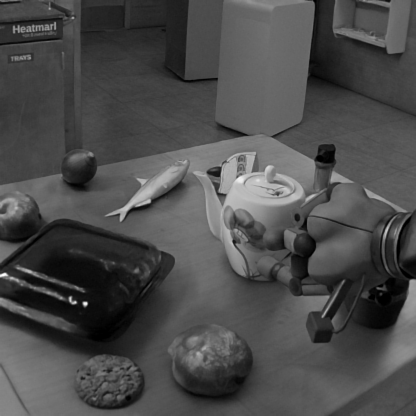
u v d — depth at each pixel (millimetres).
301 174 1214
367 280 494
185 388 617
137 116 3854
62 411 560
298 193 825
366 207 487
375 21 4481
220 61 3612
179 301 778
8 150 2200
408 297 810
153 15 6747
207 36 4661
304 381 639
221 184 1109
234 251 824
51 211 983
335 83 4962
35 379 601
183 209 1035
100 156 3192
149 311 750
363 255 469
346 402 607
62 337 679
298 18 3551
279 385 631
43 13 2158
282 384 633
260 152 1313
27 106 2197
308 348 698
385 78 4483
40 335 676
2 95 2119
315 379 643
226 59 3578
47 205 1002
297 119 3882
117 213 994
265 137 1404
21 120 2198
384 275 467
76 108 3105
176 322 733
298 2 3536
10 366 614
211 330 637
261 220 789
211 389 596
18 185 1063
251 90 3501
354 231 479
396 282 718
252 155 1138
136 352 669
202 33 4631
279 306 782
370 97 4644
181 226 977
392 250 445
